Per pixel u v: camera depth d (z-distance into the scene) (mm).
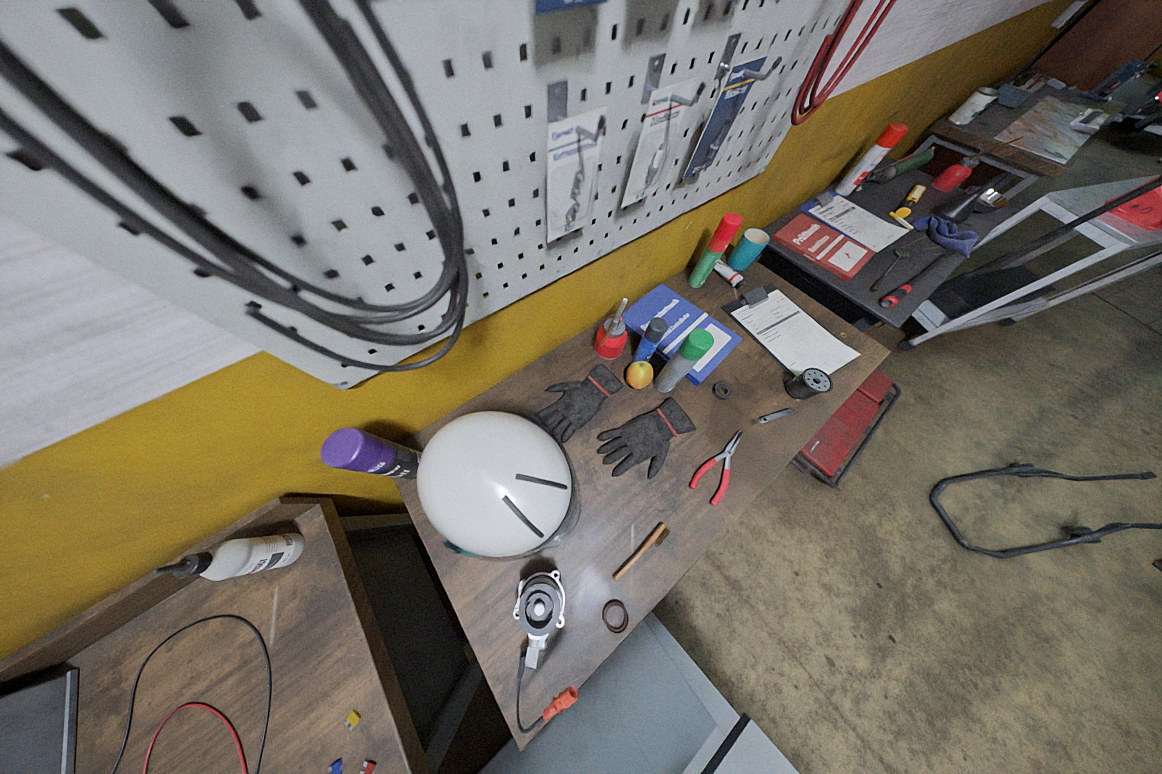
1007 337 1889
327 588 475
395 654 561
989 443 1545
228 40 152
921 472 1463
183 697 412
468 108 237
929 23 644
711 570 1244
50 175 150
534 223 368
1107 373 1776
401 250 302
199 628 448
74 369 218
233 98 166
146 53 141
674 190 502
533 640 418
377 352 368
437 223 209
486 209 326
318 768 385
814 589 1221
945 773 987
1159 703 1083
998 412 1633
